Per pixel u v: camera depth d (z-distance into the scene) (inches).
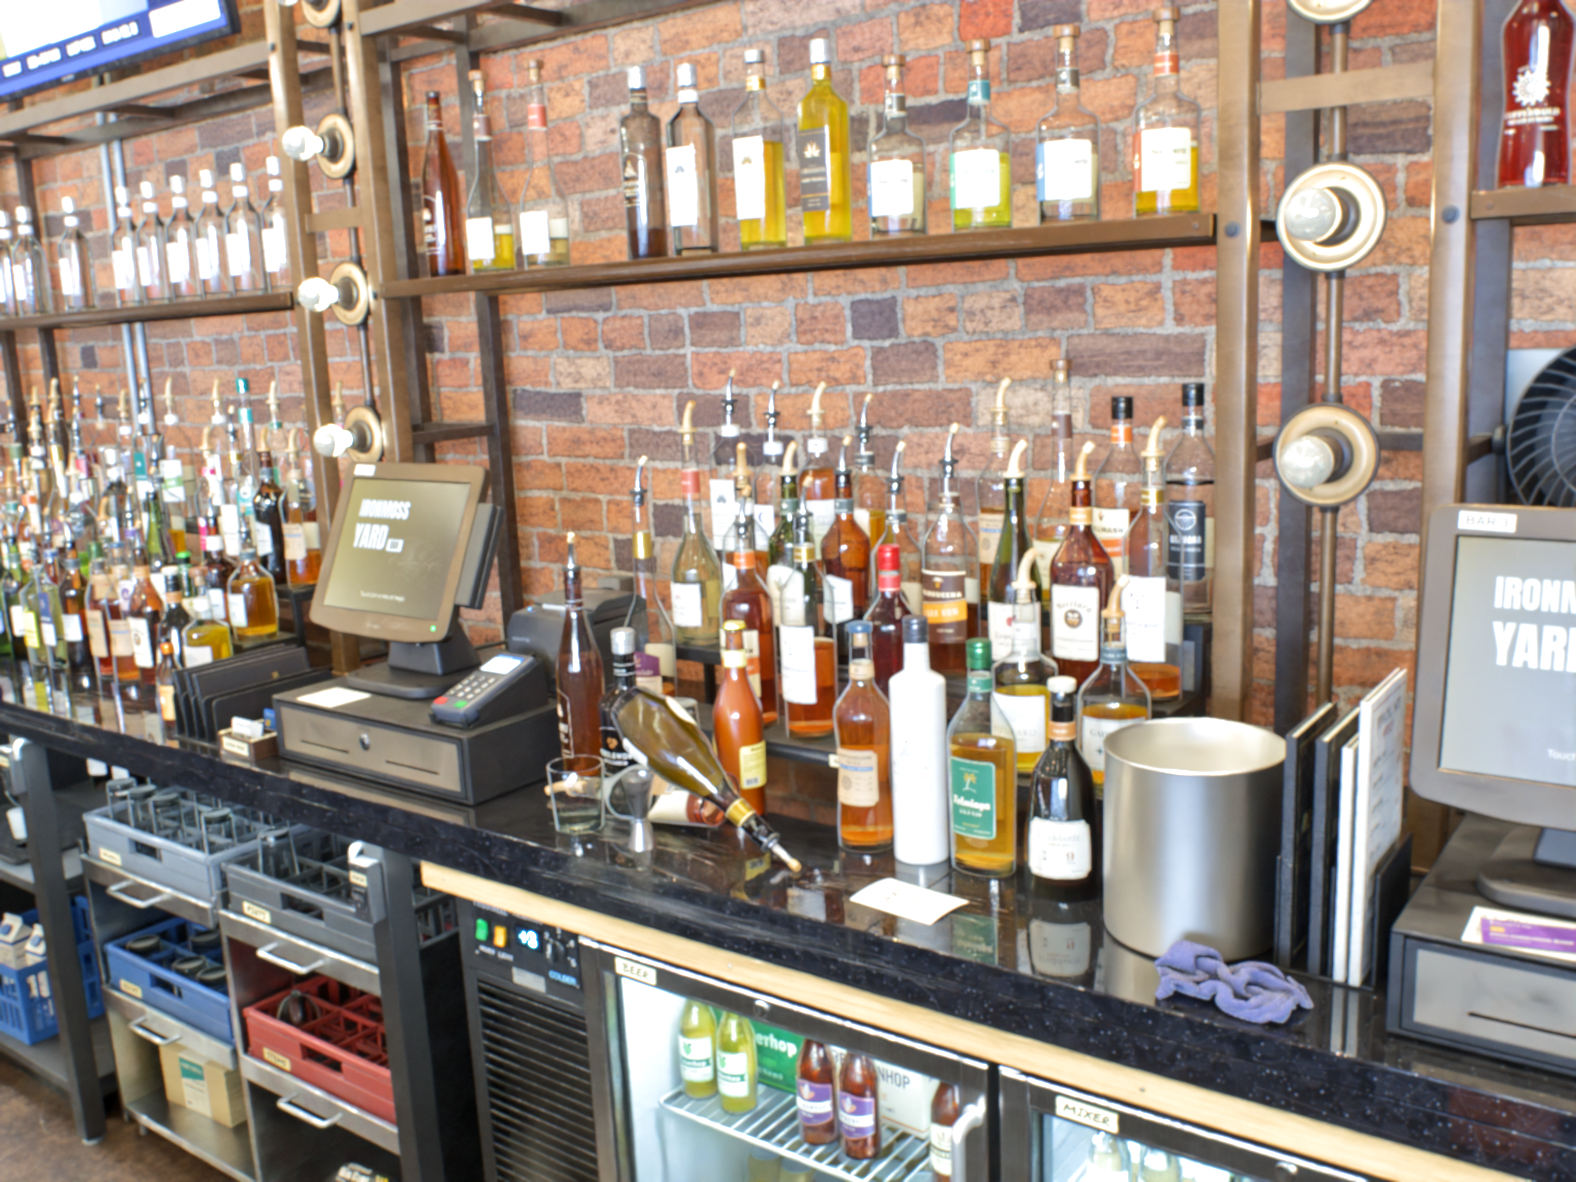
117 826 113.75
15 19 127.75
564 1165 87.68
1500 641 52.34
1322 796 55.00
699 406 104.01
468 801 82.30
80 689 115.23
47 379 157.13
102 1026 134.33
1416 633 64.22
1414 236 72.88
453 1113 97.31
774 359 99.13
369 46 100.65
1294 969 57.12
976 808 67.91
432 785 84.02
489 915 87.00
